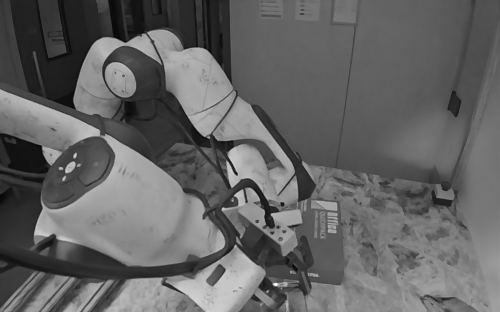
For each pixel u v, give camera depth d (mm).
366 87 1918
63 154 233
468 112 1430
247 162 634
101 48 577
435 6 1564
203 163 1355
